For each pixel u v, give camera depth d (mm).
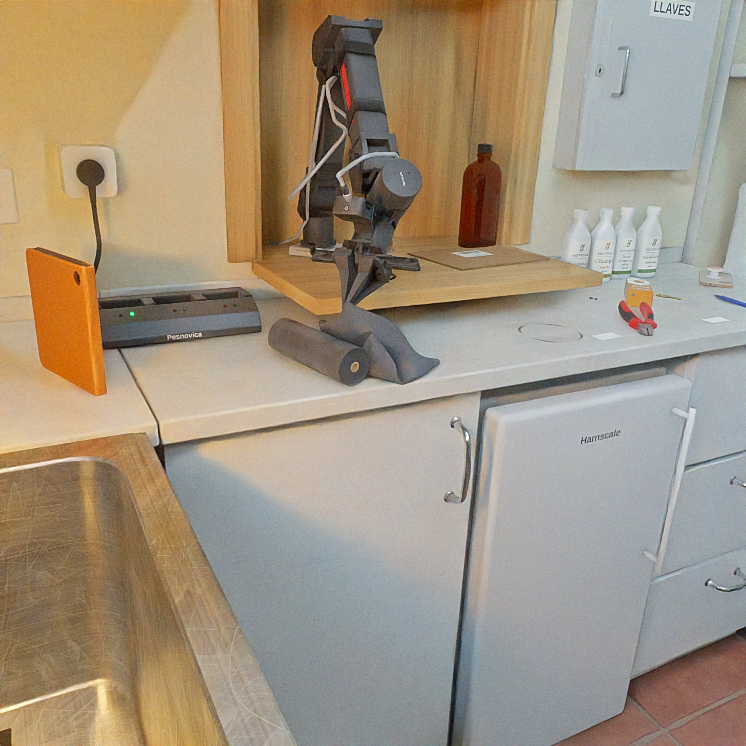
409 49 1504
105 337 1037
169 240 1252
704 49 1573
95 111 1133
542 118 1511
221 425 860
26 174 1117
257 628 1021
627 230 1593
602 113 1502
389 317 1267
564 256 1541
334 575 1055
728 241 1938
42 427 798
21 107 1085
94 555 771
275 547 988
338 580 1062
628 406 1199
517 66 1465
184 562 575
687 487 1400
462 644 1267
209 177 1248
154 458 736
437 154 1617
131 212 1208
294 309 1294
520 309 1351
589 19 1430
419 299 1174
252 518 955
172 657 545
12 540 730
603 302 1425
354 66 1095
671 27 1510
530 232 1615
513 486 1134
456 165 1649
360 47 1103
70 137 1128
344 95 1120
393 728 1233
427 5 1490
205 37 1170
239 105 1217
